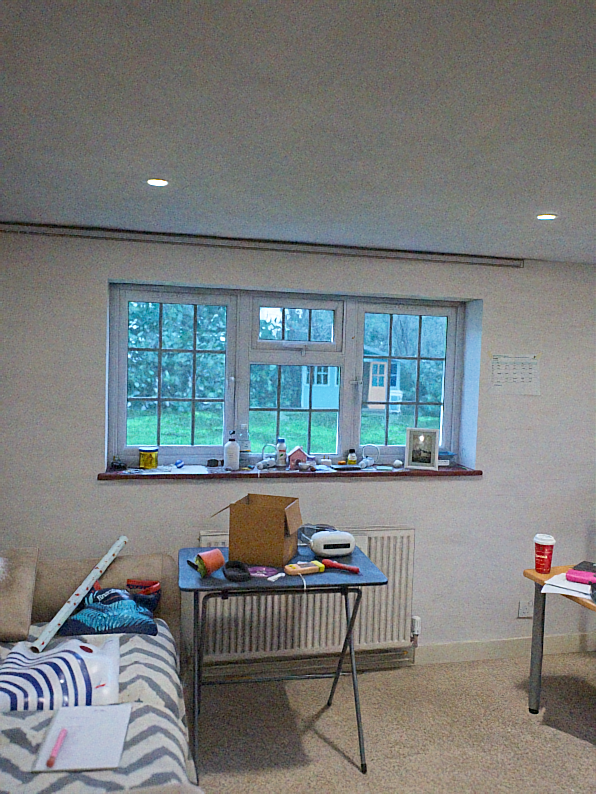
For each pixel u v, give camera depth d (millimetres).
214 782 2422
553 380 3484
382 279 3230
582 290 3485
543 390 3474
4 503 2908
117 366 3161
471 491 3421
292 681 3189
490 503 3451
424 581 3397
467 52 1137
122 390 3184
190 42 1132
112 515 3017
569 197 2105
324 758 2587
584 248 3023
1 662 2309
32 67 1254
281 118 1483
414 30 1066
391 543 3216
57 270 2889
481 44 1106
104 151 1773
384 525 3266
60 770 1727
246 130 1570
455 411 3576
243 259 3069
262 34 1096
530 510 3508
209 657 3050
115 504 3017
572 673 3364
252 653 3096
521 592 3531
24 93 1384
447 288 3310
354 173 1908
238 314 3274
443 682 3227
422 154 1711
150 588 2754
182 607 3121
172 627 2848
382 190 2092
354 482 3272
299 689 3115
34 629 2565
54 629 2457
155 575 2807
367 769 2527
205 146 1702
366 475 3252
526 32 1061
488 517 3454
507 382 3421
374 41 1108
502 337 3399
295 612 3129
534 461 3492
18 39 1141
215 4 1006
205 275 3035
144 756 1804
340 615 3189
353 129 1539
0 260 2834
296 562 2657
